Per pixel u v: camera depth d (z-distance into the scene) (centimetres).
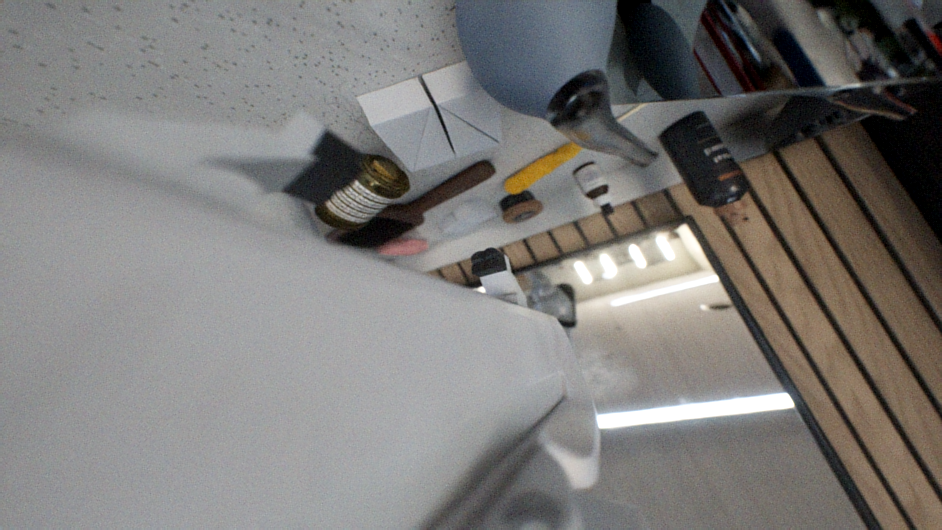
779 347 32.2
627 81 10.6
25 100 8.2
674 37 8.5
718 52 7.8
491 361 5.5
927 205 27.3
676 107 22.1
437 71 11.5
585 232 37.5
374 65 10.5
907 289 28.4
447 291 5.0
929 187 26.5
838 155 29.0
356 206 17.2
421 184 21.9
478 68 8.7
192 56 8.4
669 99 9.4
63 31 7.0
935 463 29.0
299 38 8.8
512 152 21.2
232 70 9.1
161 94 9.2
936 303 27.9
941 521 29.4
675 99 9.2
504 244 40.3
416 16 9.2
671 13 8.3
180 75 8.8
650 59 9.3
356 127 13.5
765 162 30.9
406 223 27.9
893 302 28.9
